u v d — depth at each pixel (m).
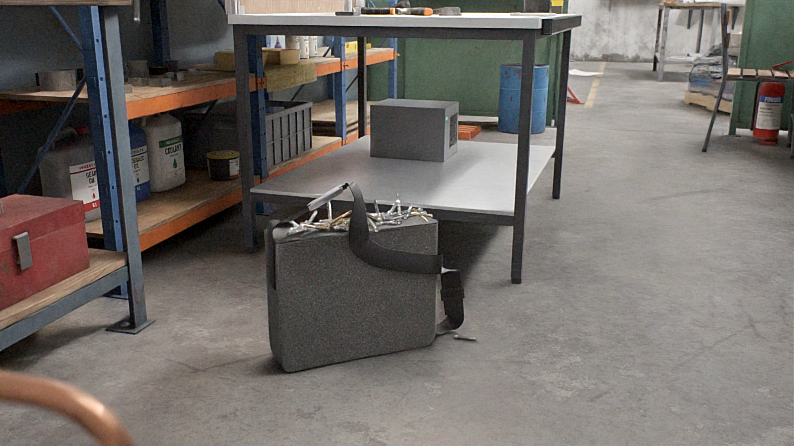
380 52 4.272
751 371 1.725
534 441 1.443
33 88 2.282
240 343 1.852
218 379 1.674
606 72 9.475
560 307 2.085
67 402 0.299
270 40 3.809
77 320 1.980
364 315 1.744
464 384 1.658
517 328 1.947
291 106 3.443
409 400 1.590
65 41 2.486
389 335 1.787
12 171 2.313
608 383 1.666
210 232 2.749
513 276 2.251
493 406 1.568
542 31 2.081
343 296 1.708
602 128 5.138
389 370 1.720
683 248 2.599
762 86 4.518
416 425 1.495
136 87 2.325
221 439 1.443
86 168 2.251
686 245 2.632
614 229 2.816
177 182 2.732
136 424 1.493
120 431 0.307
